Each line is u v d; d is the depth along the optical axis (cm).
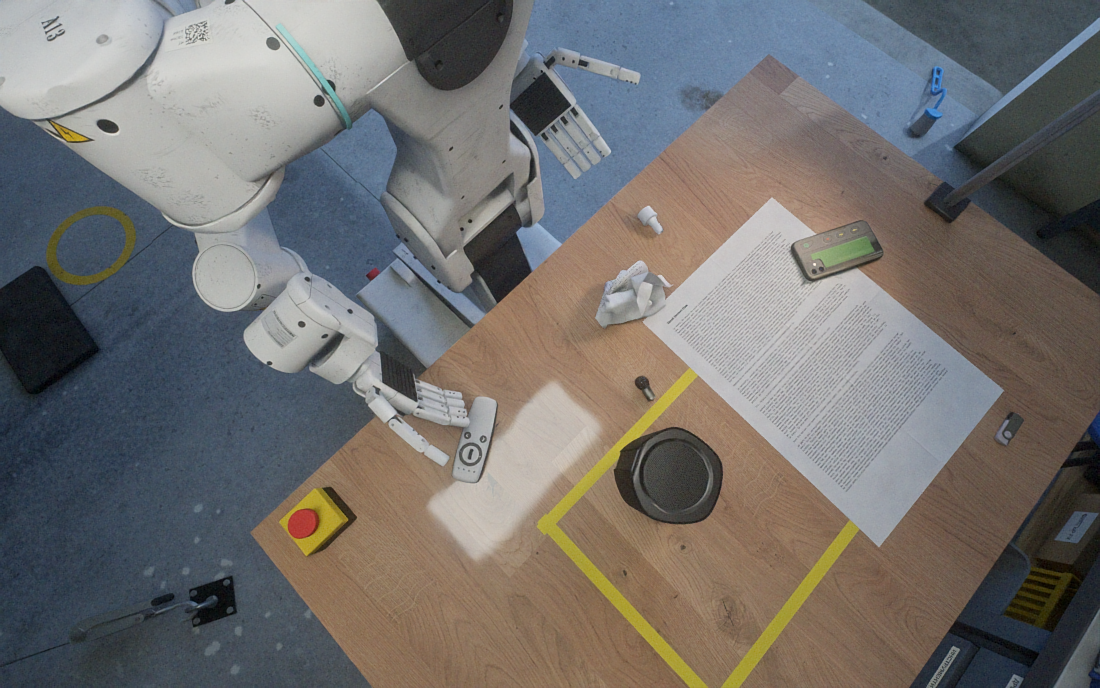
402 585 71.6
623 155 183.2
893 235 87.2
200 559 145.4
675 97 190.2
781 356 81.1
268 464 152.7
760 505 75.0
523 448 76.9
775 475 76.2
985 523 74.6
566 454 76.7
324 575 71.9
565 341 81.6
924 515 74.8
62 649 138.9
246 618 141.4
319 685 137.1
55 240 172.1
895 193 89.5
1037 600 126.9
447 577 71.9
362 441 77.0
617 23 199.5
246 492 150.5
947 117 188.9
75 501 149.4
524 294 83.7
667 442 60.0
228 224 37.4
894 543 73.7
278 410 157.2
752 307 83.3
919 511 74.9
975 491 75.8
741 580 72.2
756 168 90.6
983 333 82.5
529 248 131.6
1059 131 68.2
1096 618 65.6
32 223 173.8
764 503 75.0
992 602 114.1
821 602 71.5
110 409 156.8
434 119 43.4
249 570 144.7
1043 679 64.8
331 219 175.2
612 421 78.1
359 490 75.0
